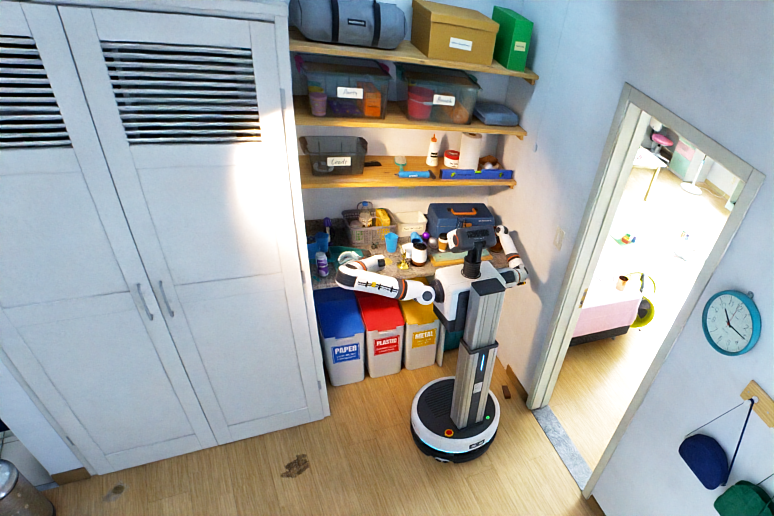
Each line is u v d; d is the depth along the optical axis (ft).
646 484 7.881
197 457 7.652
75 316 5.164
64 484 6.567
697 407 6.555
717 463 6.109
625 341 13.713
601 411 11.464
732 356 5.878
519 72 7.624
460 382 8.015
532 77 7.785
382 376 10.179
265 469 7.929
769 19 4.508
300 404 8.390
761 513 5.661
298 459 8.261
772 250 5.114
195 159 4.886
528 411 10.767
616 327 12.617
